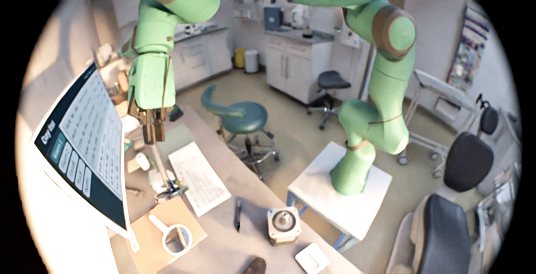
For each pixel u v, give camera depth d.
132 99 0.263
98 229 0.466
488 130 0.587
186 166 0.764
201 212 0.615
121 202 0.355
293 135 2.010
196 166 0.766
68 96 0.227
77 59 0.768
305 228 0.580
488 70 1.037
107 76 1.302
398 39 0.239
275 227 0.486
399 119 0.432
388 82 0.377
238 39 3.370
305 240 0.549
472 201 1.158
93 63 0.398
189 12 0.248
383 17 0.230
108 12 1.538
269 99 2.544
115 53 1.446
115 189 0.353
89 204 0.216
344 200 0.709
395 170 1.609
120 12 1.534
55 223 0.233
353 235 0.611
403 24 0.217
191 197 0.658
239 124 1.256
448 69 1.640
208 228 0.583
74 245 0.273
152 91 0.284
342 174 0.690
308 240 0.549
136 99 0.262
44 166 0.123
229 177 0.739
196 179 0.714
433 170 1.554
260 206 0.646
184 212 0.617
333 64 2.117
